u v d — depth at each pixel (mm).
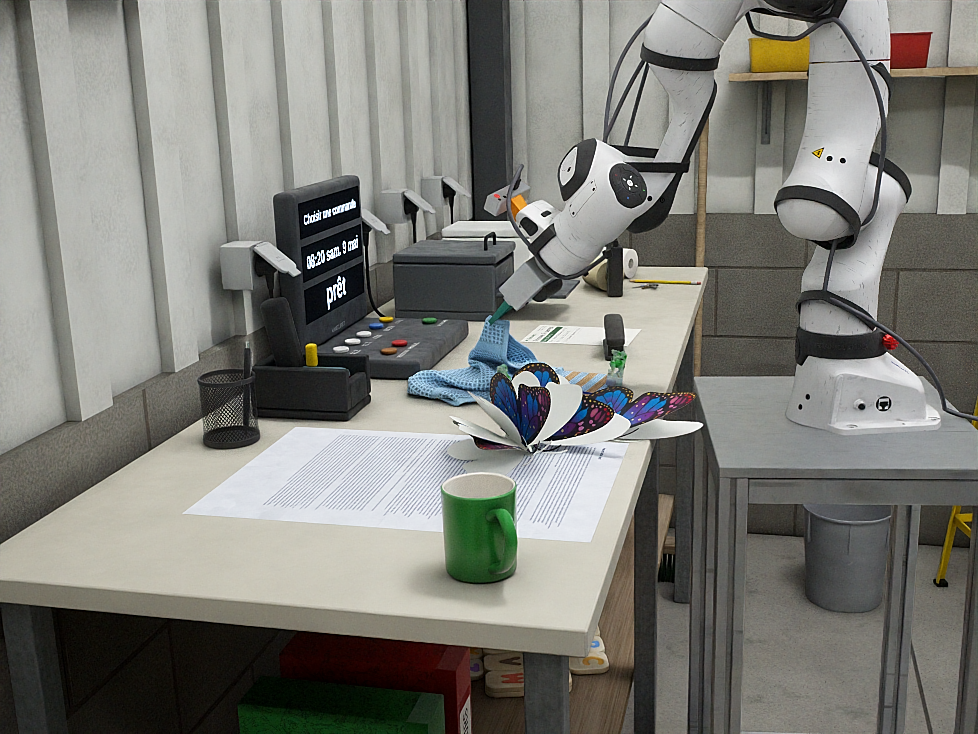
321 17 2311
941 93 3146
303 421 1751
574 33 3341
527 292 1762
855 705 2614
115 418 1588
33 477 1414
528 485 1455
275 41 2092
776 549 3457
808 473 1542
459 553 1176
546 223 1726
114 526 1364
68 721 1503
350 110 2425
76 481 1502
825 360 1685
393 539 1301
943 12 3094
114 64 1595
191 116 1810
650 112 3346
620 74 3339
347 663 1560
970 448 1595
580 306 2521
